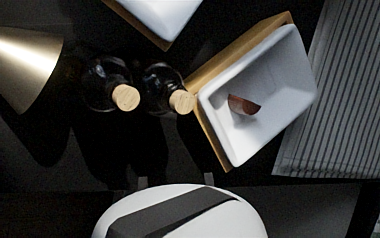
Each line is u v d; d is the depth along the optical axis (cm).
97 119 39.5
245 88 43.8
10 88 30.2
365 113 58.1
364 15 52.4
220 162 43.6
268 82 45.1
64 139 38.4
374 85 57.4
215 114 41.0
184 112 31.5
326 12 49.7
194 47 42.4
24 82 29.8
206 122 41.1
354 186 72.7
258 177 52.2
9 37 29.9
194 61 42.9
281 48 43.6
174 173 45.6
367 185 68.1
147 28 35.3
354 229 69.5
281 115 45.1
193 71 43.1
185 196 18.2
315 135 54.0
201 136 46.0
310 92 45.7
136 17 33.3
